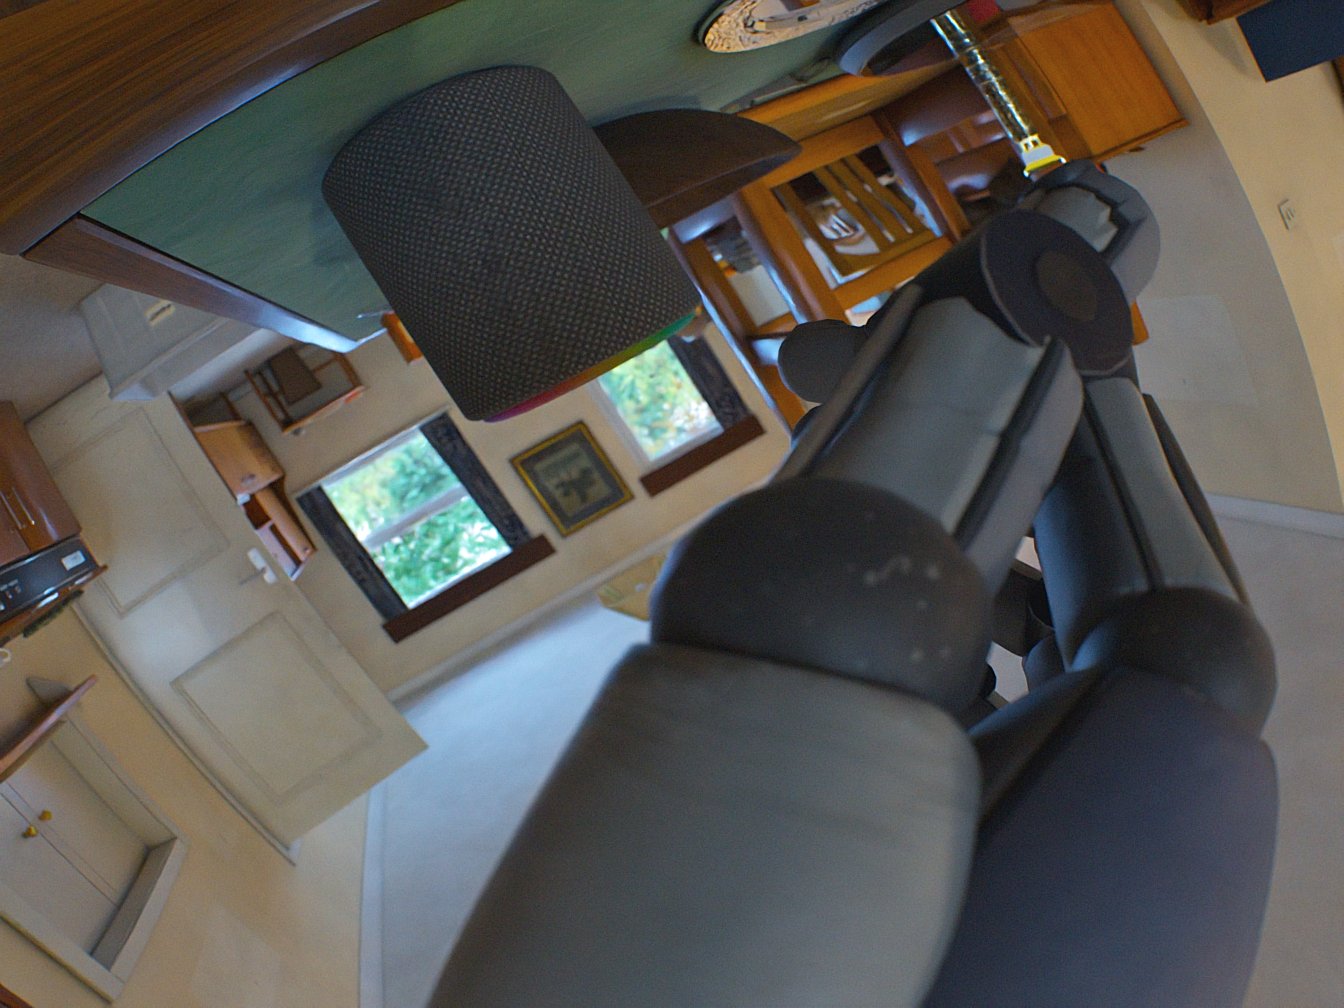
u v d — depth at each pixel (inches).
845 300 36.13
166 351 68.60
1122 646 2.00
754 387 225.48
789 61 18.72
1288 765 58.34
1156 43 65.73
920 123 32.56
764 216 24.91
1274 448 88.14
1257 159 69.87
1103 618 2.20
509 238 9.73
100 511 93.86
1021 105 26.27
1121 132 67.02
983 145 79.33
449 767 152.63
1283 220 71.84
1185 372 97.08
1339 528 81.39
